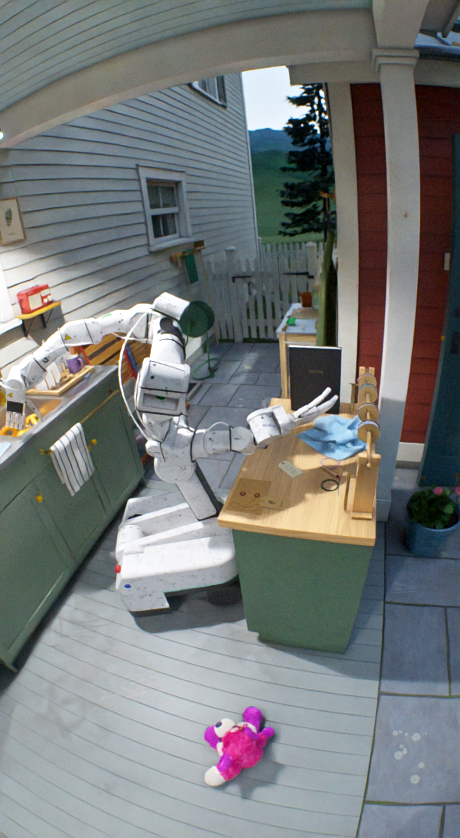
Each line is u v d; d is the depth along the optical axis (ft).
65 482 5.471
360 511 3.534
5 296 5.937
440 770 2.881
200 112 12.751
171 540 5.248
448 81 3.571
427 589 5.281
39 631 5.182
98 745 3.619
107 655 4.854
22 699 4.101
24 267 6.338
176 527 5.822
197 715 4.033
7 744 3.437
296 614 4.306
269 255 22.683
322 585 3.848
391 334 4.971
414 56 2.891
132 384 10.600
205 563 4.891
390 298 4.720
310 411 3.824
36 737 3.611
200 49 3.522
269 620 4.557
